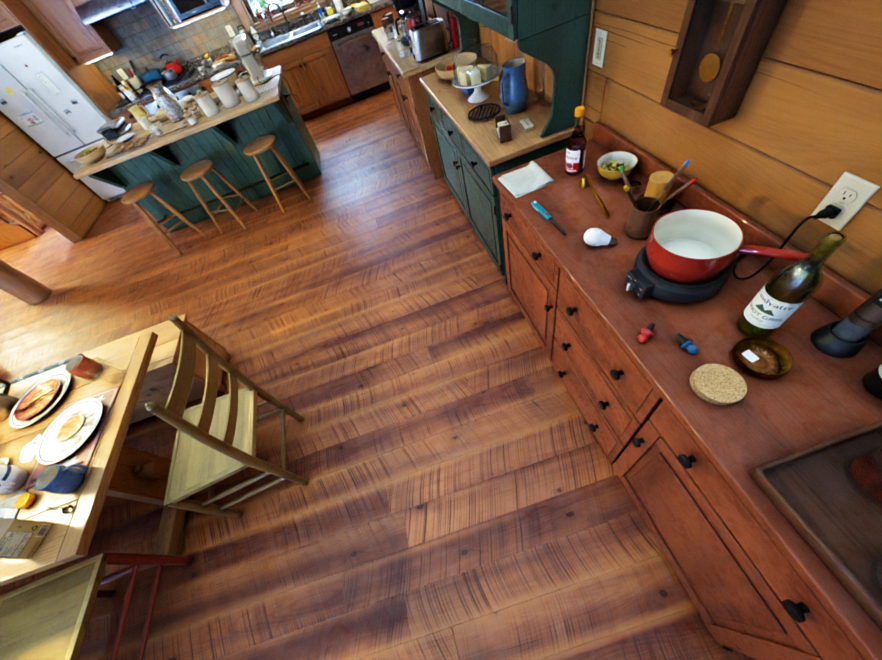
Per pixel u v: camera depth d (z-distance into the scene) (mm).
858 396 724
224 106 3162
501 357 1971
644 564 1303
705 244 948
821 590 578
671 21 991
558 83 1416
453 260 2544
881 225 711
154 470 1696
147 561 1510
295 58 4437
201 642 1502
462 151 2039
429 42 2471
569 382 1574
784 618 722
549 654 1224
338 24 4282
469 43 2312
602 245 1138
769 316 775
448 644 1304
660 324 925
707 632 1164
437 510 1584
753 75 838
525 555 1407
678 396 809
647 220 1051
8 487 1247
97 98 4281
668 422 881
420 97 2698
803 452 663
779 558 669
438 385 1963
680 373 838
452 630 1325
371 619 1405
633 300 988
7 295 4027
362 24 4350
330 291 2674
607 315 980
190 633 1532
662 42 1041
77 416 1404
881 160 677
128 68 4412
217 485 1928
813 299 866
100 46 4106
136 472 1691
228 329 2701
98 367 1555
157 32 4363
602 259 1103
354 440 1889
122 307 3266
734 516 757
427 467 1709
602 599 1274
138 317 3102
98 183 4782
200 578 1659
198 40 4513
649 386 908
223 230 3686
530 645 1249
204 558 1710
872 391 723
